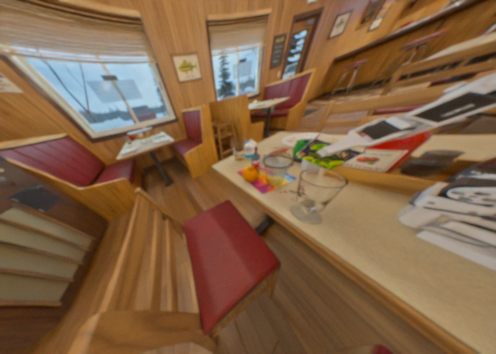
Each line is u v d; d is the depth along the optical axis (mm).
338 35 3934
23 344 826
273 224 1058
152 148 1471
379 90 3661
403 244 288
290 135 817
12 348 807
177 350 687
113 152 2202
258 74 3116
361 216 335
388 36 3664
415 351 629
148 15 1841
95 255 1220
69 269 984
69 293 949
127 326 239
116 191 1464
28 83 1626
